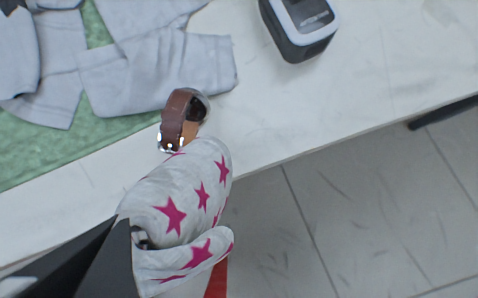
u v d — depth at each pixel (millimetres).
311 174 1116
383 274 1043
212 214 212
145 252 126
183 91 287
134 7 367
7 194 317
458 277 1056
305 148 345
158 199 142
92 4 372
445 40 387
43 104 335
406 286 1039
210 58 360
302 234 1059
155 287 196
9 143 326
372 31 387
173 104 273
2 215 313
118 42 347
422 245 1074
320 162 1129
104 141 331
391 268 1050
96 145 330
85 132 333
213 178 213
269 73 367
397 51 381
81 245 96
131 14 365
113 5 361
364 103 363
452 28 391
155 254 128
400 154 1152
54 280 84
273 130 349
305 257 1041
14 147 326
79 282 95
